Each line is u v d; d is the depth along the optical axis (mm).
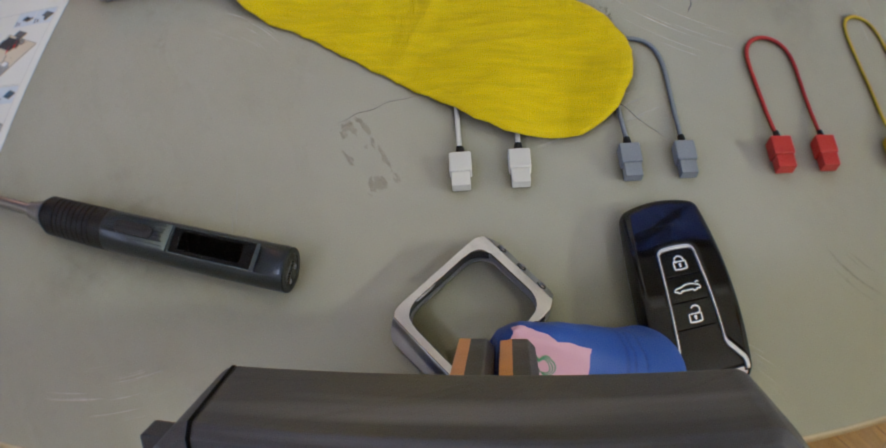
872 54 294
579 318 247
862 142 271
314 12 322
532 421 94
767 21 305
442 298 255
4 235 283
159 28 332
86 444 235
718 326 227
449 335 248
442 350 246
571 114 283
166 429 113
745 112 282
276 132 294
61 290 267
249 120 298
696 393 99
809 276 246
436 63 300
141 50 326
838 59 293
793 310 240
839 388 224
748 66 291
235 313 257
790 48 297
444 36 308
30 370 250
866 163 266
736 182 267
